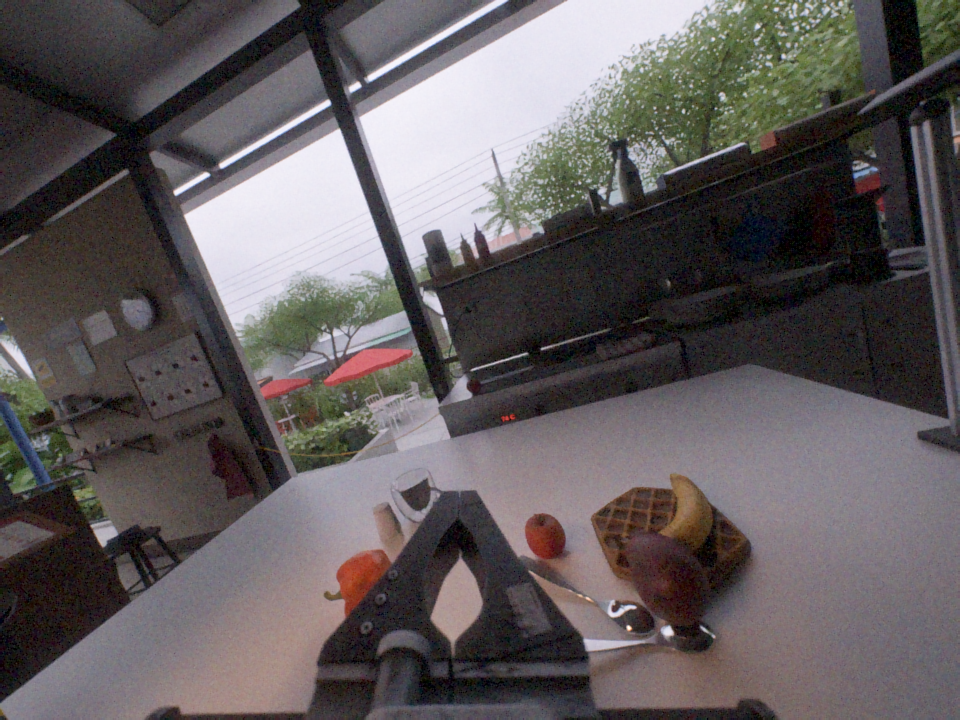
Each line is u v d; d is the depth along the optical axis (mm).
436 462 952
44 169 2153
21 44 1501
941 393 969
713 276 1522
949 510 358
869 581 319
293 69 2026
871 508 389
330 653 99
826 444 512
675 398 841
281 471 2287
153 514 2774
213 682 459
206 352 2313
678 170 1307
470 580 484
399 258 1766
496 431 1033
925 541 336
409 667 87
